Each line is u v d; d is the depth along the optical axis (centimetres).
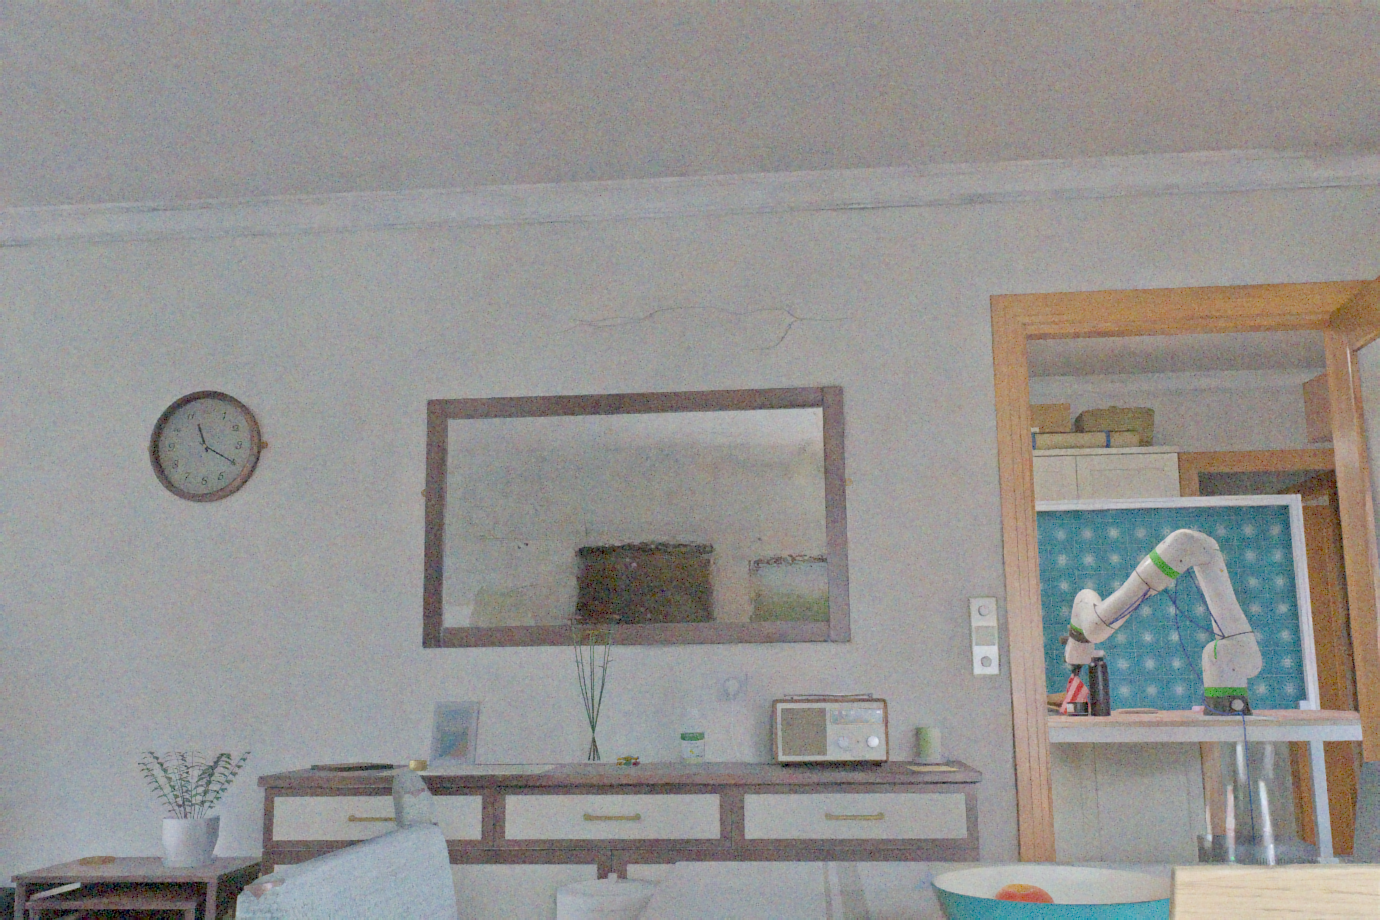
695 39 304.7
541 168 379.8
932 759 346.9
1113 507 565.7
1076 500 567.8
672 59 314.3
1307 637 548.8
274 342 400.4
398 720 377.9
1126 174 380.2
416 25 296.6
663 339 389.2
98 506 397.0
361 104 336.6
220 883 337.9
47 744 386.3
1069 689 501.3
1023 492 370.6
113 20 293.0
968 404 377.7
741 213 393.0
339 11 290.1
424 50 308.4
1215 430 649.7
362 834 328.6
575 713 373.6
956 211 387.3
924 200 387.5
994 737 361.9
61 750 385.7
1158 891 139.3
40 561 395.8
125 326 405.7
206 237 408.1
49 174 380.1
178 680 385.9
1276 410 648.6
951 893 131.5
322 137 356.6
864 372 382.0
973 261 384.4
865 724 338.9
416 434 391.5
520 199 395.2
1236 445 647.6
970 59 316.4
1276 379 647.2
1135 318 376.2
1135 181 381.0
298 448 394.1
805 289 387.7
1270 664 552.3
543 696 375.2
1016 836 357.2
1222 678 436.8
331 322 399.7
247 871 352.6
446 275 398.8
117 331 405.7
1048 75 325.4
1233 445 647.7
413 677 379.6
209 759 381.2
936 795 317.4
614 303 392.4
